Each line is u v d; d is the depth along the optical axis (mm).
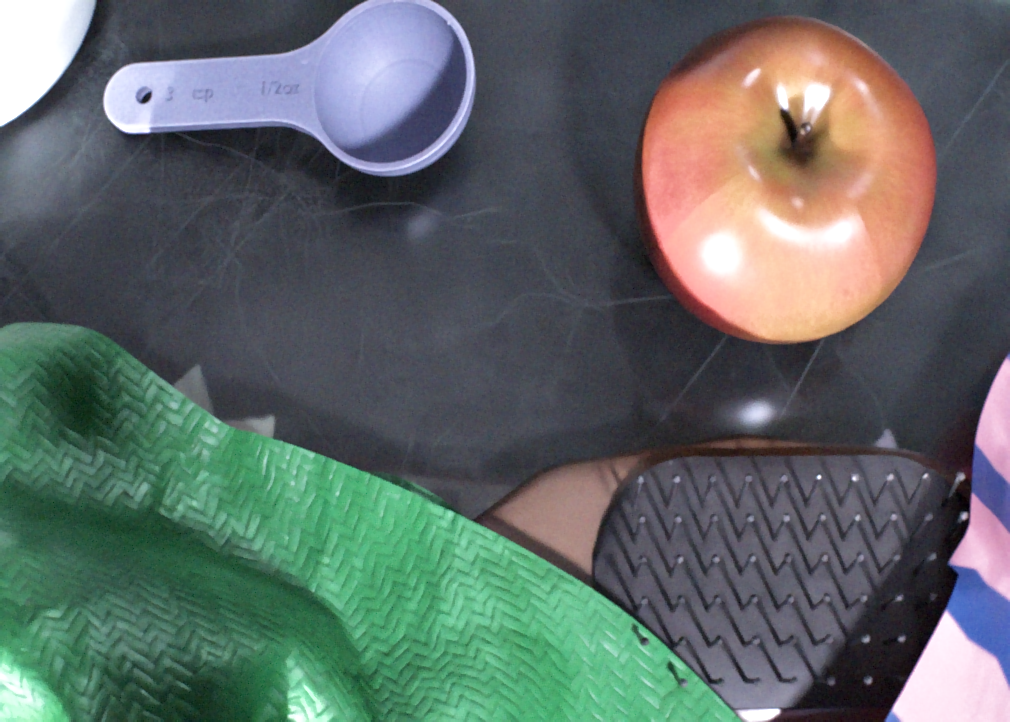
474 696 374
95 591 350
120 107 449
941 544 409
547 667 384
